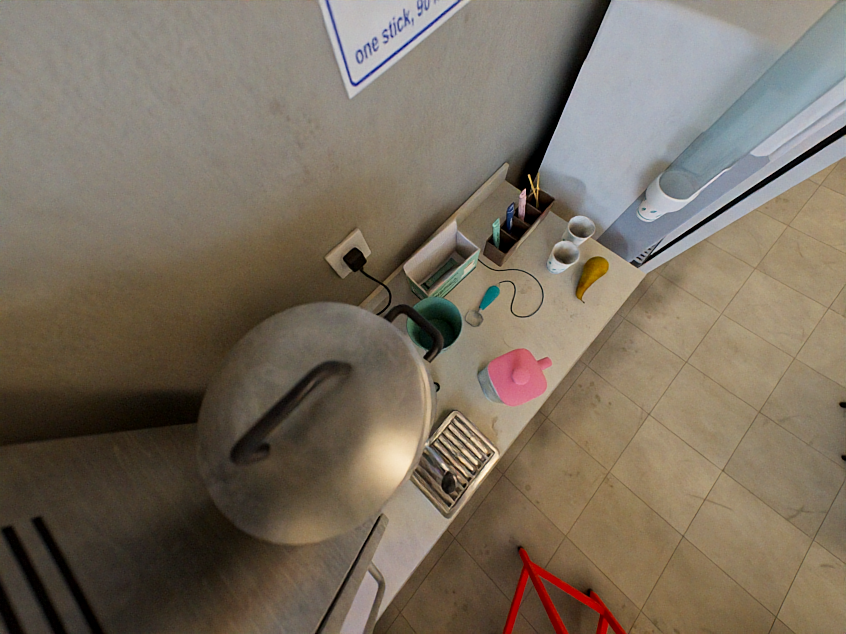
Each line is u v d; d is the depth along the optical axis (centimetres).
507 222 77.5
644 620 129.1
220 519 33.6
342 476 25.1
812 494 140.8
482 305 78.6
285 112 31.0
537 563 135.8
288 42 27.5
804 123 50.1
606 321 77.0
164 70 23.0
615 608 130.4
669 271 175.9
